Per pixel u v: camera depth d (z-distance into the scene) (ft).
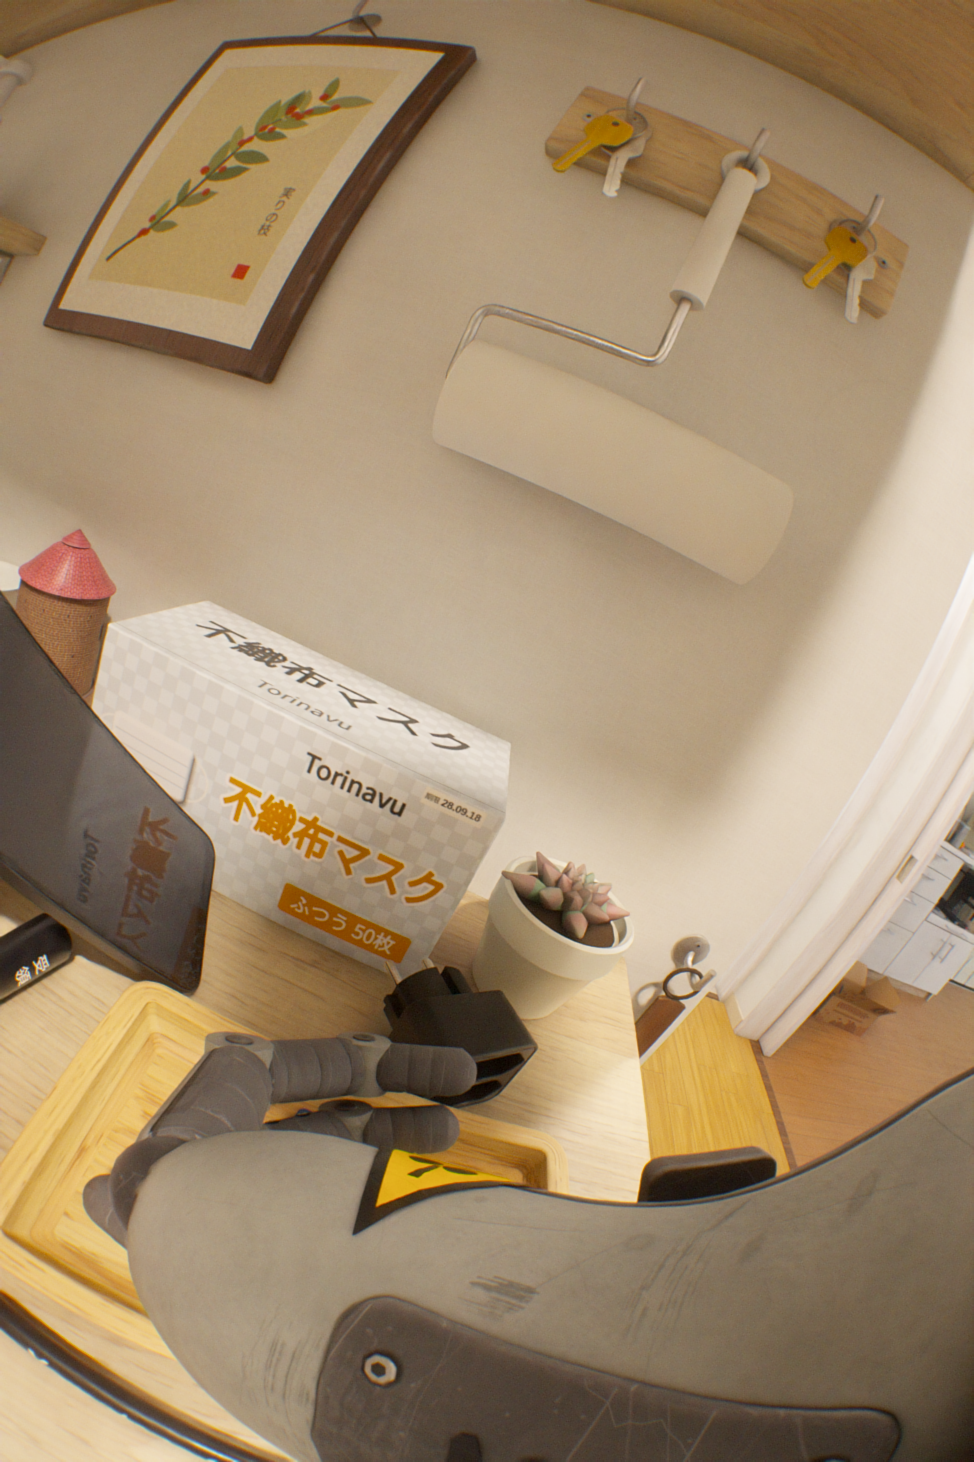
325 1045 0.405
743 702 1.004
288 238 0.802
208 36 0.642
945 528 0.863
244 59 0.645
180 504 1.018
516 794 1.098
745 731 1.018
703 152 0.677
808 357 0.820
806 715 0.996
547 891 0.832
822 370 0.823
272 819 0.777
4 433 1.008
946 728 4.704
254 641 0.918
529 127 0.739
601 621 0.997
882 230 0.666
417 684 1.063
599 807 1.087
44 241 0.850
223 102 0.692
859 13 0.297
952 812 4.545
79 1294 0.203
